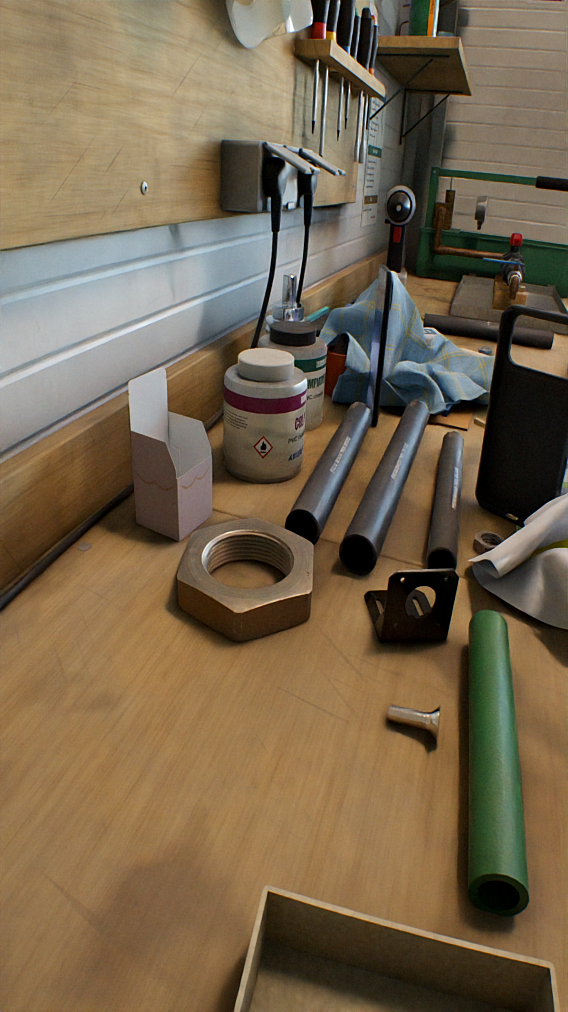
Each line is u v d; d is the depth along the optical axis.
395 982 0.215
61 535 0.470
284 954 0.222
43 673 0.347
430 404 0.733
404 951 0.207
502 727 0.293
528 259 1.675
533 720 0.333
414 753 0.312
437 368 0.837
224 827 0.271
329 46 0.753
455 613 0.415
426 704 0.342
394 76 1.502
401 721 0.323
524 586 0.414
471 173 1.719
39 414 0.455
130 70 0.449
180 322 0.650
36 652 0.362
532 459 0.504
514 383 0.501
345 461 0.561
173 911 0.237
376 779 0.297
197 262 0.663
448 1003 0.208
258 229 0.818
